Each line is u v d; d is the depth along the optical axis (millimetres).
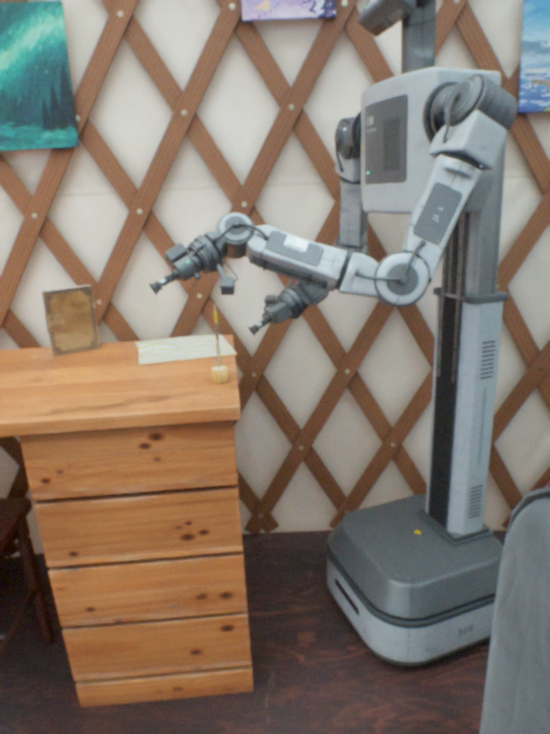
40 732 1211
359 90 1519
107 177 1539
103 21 1441
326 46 1451
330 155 1550
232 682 1296
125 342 1573
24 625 1544
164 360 1373
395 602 1284
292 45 1487
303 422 1833
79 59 1462
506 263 1592
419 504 1613
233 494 1138
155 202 1597
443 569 1327
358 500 1878
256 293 1696
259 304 1707
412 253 934
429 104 986
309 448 1822
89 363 1382
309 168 1588
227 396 1112
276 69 1479
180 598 1205
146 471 1103
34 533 1861
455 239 1255
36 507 1103
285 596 1633
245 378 1742
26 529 1357
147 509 1129
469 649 1401
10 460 1769
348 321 1725
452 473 1393
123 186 1551
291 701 1279
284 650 1432
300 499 1923
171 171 1578
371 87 1137
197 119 1513
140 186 1546
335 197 1584
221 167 1555
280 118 1509
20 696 1307
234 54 1491
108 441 1075
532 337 1658
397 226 1629
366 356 1758
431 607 1275
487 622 1347
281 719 1233
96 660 1236
